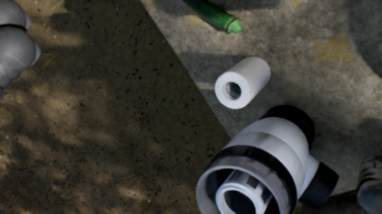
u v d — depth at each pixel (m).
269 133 0.368
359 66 0.404
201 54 0.496
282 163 0.332
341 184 0.463
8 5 0.097
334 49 0.411
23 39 0.090
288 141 0.366
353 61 0.405
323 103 0.438
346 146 0.443
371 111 0.415
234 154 0.333
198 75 0.510
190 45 0.499
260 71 0.429
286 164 0.336
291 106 0.454
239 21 0.445
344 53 0.407
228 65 0.482
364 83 0.408
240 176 0.335
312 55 0.425
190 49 0.501
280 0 0.421
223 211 0.341
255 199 0.320
